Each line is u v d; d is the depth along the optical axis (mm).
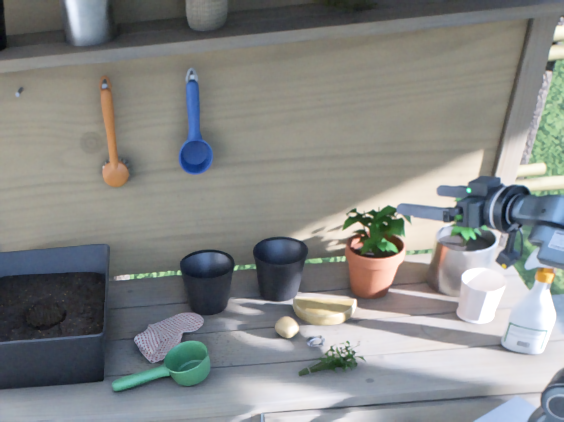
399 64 1492
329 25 1284
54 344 1436
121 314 1705
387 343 1536
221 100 1537
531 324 1420
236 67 1493
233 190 1676
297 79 1510
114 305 1735
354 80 1513
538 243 998
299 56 1479
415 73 1505
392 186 1674
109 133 1541
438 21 1277
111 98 1494
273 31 1289
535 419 1137
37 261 1697
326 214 1720
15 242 1761
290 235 1757
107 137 1550
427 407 1431
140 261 1802
